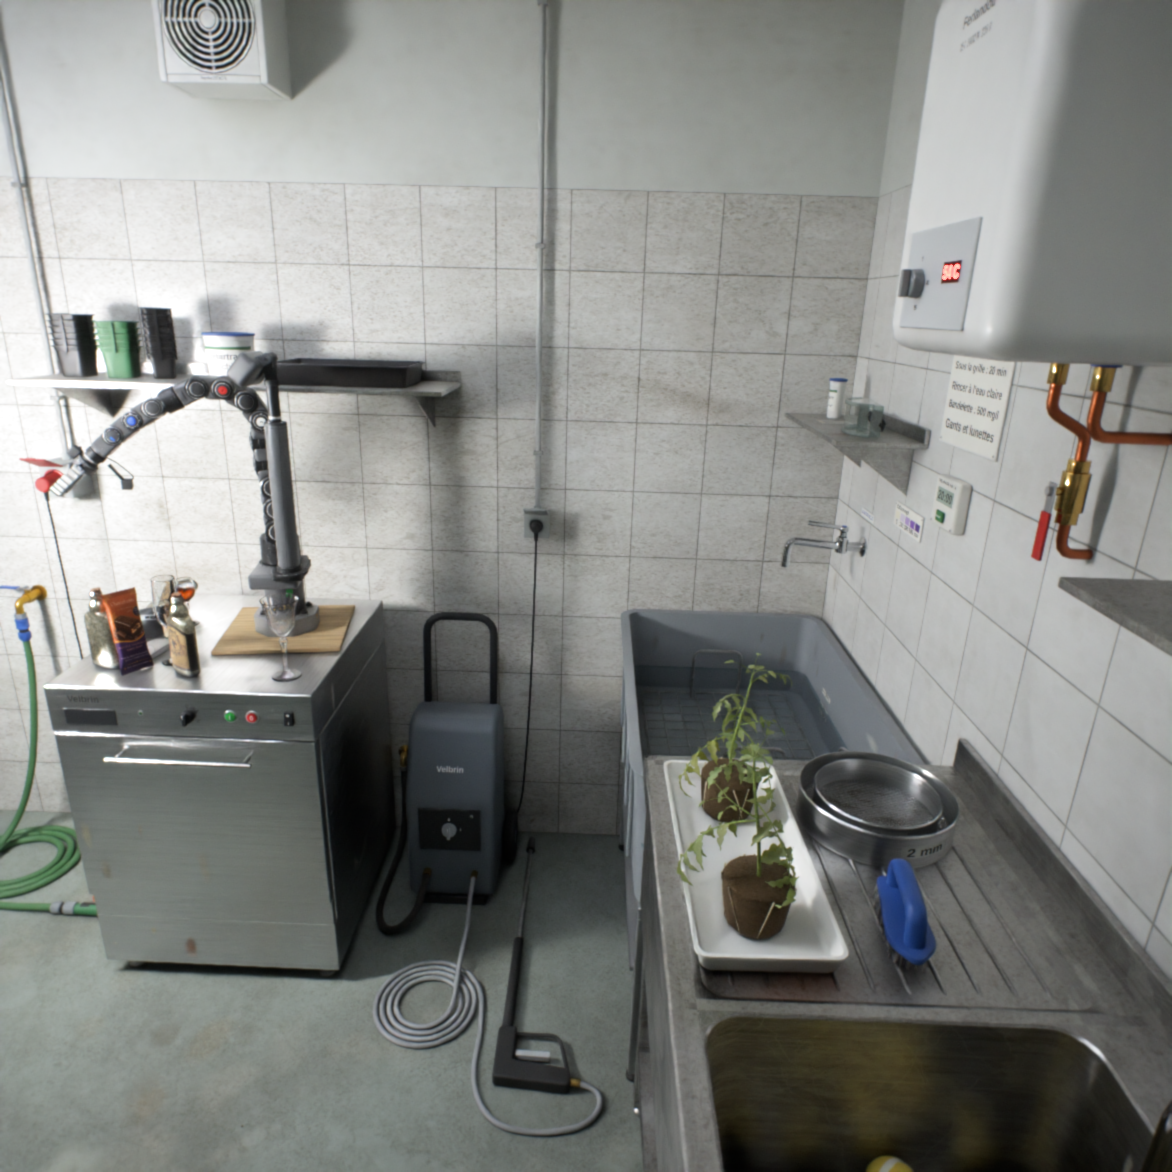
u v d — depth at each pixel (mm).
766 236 2112
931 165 1009
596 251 2136
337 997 2069
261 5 1835
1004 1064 975
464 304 2189
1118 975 1025
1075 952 1072
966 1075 982
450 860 2350
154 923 2055
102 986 2079
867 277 2138
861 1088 992
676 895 1159
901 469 1805
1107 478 1108
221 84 1902
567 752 2642
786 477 2322
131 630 1878
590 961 2208
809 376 2227
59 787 2743
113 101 2048
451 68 2004
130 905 2037
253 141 2070
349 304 2197
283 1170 1650
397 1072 1871
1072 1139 959
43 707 2641
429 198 2104
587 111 2027
